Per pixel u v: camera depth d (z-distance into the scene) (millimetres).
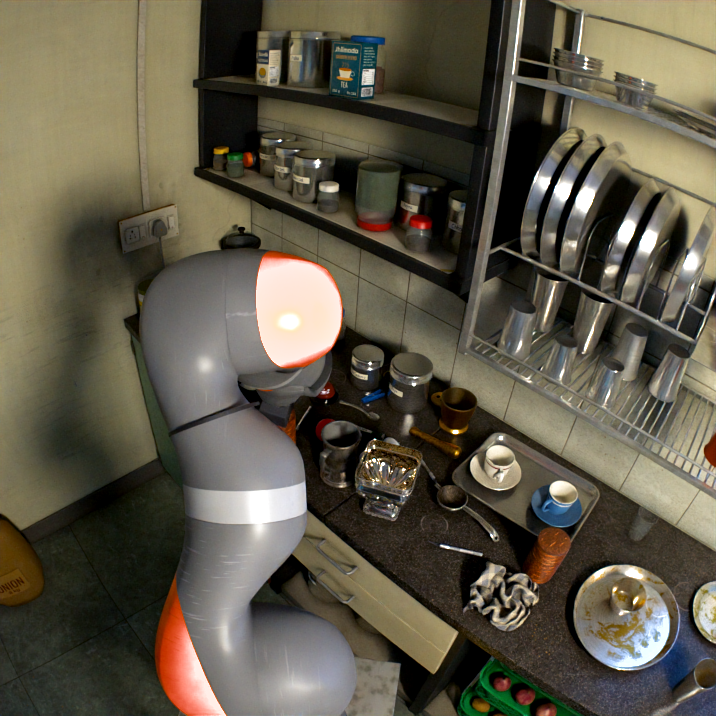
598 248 966
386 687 821
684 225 909
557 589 1002
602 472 1270
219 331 501
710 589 950
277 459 512
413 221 1153
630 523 1153
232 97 1617
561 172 850
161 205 1671
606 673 814
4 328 1383
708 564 1022
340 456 1170
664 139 867
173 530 1965
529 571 1013
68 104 1235
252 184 1533
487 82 869
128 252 1654
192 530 493
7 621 1411
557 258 921
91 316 1642
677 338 1003
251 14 1485
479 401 1505
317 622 536
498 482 1219
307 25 1411
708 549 1062
